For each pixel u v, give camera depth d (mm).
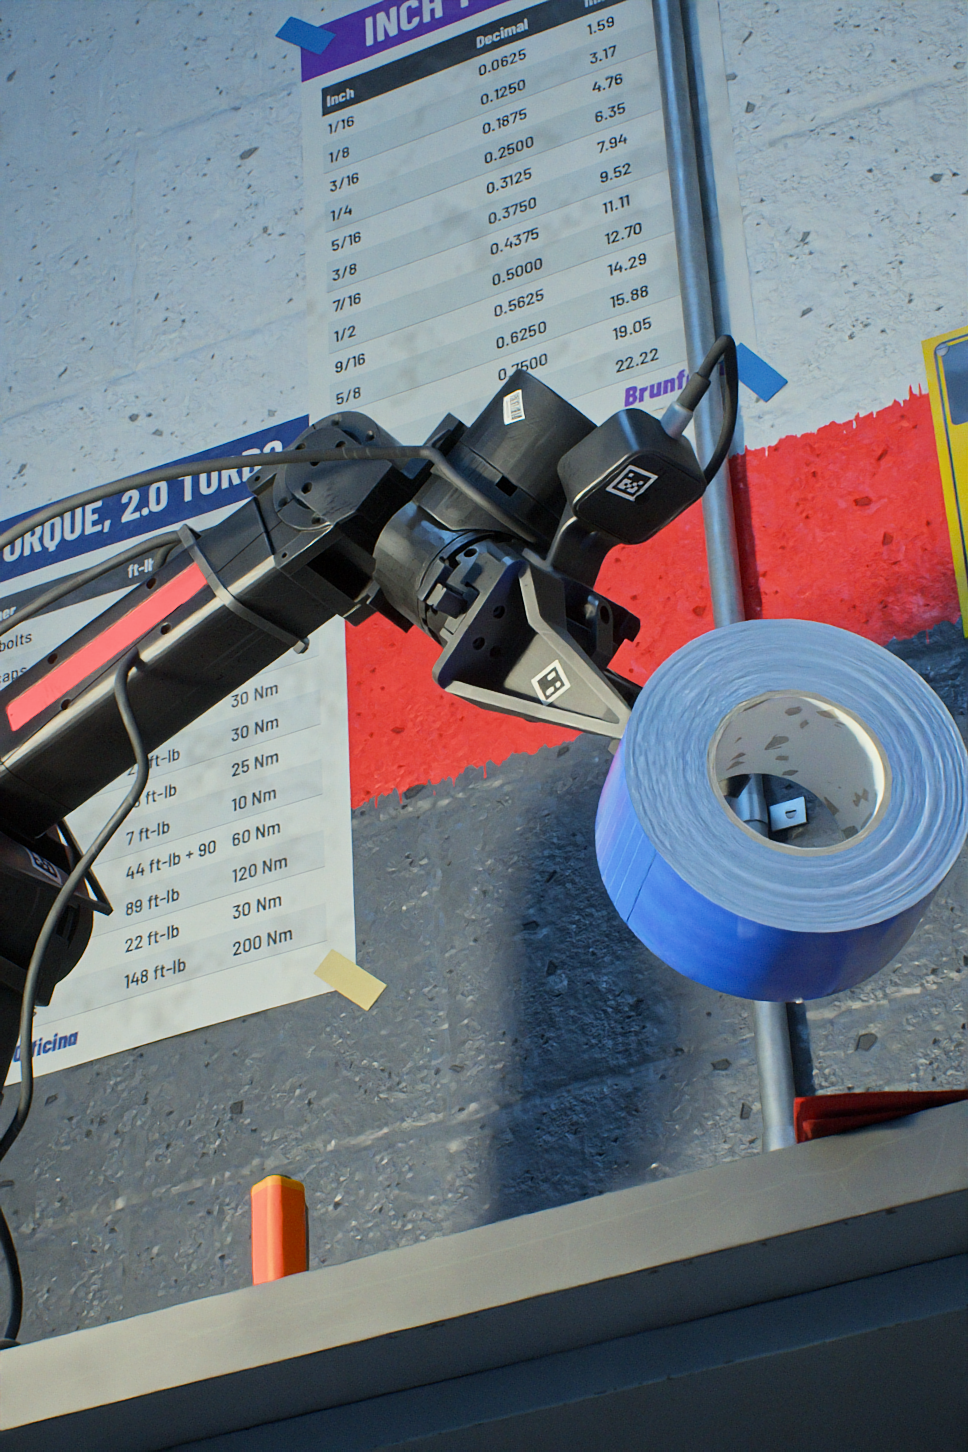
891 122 2178
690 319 2143
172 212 2430
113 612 1637
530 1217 1130
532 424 1529
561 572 1496
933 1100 1091
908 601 2000
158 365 2363
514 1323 1131
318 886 2088
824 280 2141
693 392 1493
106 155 2489
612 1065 1939
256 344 2332
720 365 2144
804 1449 1183
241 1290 1166
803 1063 1886
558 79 2323
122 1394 1167
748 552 2067
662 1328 1138
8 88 2572
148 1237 2023
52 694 1638
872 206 2152
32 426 2389
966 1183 1067
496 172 2307
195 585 1614
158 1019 2093
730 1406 1149
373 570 1605
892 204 2146
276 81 2447
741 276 2171
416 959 2033
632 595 2090
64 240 2465
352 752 2128
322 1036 2036
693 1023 1929
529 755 2067
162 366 2361
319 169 2383
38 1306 2034
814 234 2162
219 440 2304
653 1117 1911
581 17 2341
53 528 2330
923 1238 1093
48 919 1610
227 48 2486
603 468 1480
